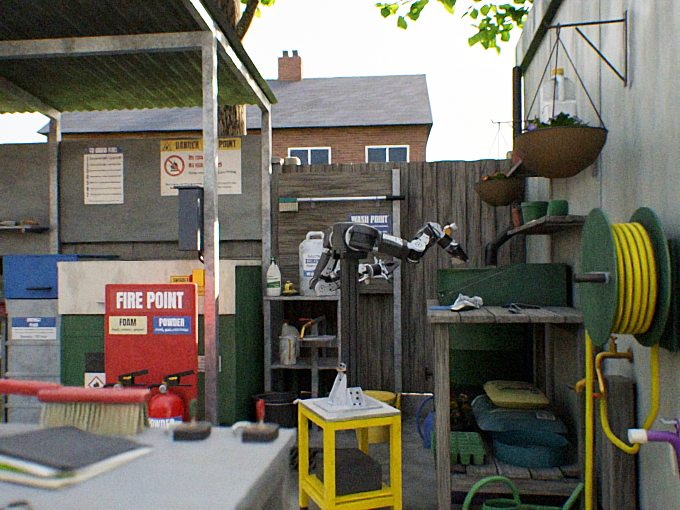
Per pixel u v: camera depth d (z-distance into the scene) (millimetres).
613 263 1619
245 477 719
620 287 1647
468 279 3798
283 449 845
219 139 4573
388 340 4487
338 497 2493
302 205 4492
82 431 895
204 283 3309
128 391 918
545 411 2948
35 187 4758
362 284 4431
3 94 4460
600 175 2460
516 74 4217
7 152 4790
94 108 4700
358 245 2473
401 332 4476
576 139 2000
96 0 3184
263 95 4354
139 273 3696
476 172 4413
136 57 3836
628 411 2067
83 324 3756
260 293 4197
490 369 3757
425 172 4465
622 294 1650
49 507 639
